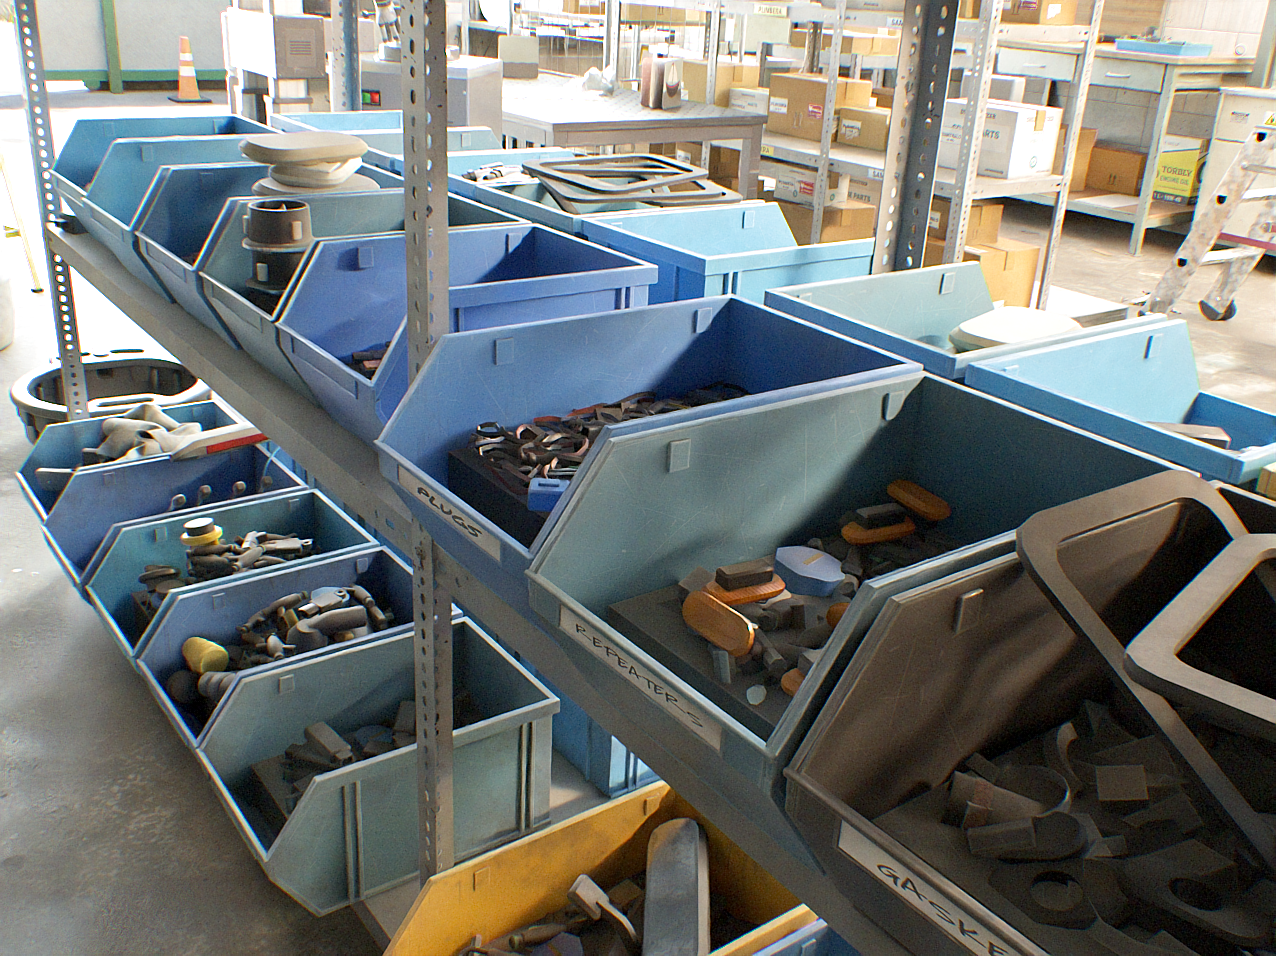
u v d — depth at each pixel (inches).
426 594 45.36
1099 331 46.30
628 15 192.39
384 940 57.32
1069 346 43.94
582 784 67.88
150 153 76.12
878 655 25.49
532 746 61.41
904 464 40.80
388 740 64.76
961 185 139.27
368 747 62.78
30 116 84.26
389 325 55.73
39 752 74.33
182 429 91.44
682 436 34.16
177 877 65.10
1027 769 28.77
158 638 68.78
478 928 51.37
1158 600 32.47
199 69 393.77
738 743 26.89
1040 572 27.16
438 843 51.50
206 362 62.44
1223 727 31.03
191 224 69.13
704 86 185.75
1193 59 217.16
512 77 186.80
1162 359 48.13
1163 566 31.96
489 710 67.65
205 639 68.80
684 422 35.20
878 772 27.07
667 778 34.48
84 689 80.74
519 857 51.38
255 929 61.97
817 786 24.95
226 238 60.29
